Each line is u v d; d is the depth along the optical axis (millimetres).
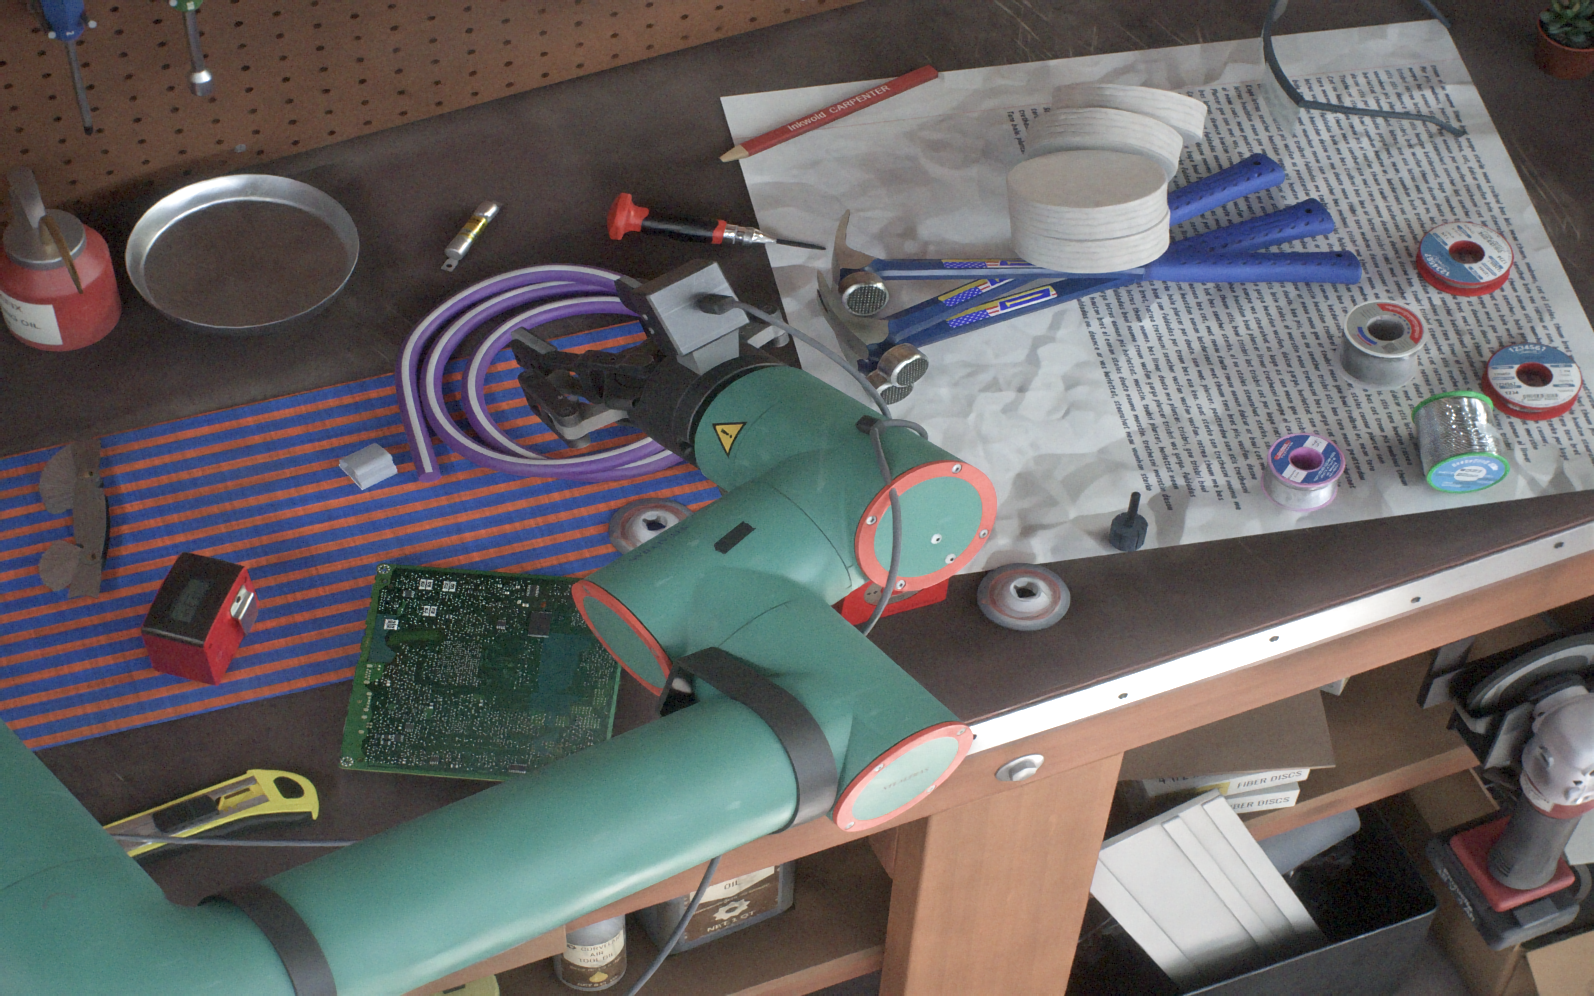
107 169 2421
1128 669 2239
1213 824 2699
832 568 1729
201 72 2314
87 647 2228
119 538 2280
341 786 2173
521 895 1549
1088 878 2602
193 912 1486
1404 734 2797
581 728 2182
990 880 2532
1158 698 2368
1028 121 2519
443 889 1528
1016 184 2362
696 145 2500
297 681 2216
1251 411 2363
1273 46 2570
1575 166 2508
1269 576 2283
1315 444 2305
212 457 2321
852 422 1765
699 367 1825
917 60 2554
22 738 2185
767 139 2493
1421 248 2433
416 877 1525
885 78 2542
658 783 1599
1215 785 2703
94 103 2356
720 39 2564
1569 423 2363
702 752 1618
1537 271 2444
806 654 1680
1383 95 2543
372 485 2310
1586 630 2551
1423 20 2593
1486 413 2311
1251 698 2429
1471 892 2773
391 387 2359
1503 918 2759
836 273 2349
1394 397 2373
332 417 2343
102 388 2357
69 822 1489
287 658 2226
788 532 1721
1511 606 2469
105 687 2210
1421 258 2427
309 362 2375
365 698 2190
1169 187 2483
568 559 2277
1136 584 2278
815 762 1641
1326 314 2416
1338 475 2290
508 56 2486
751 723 1638
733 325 1817
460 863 1537
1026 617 2257
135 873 1486
